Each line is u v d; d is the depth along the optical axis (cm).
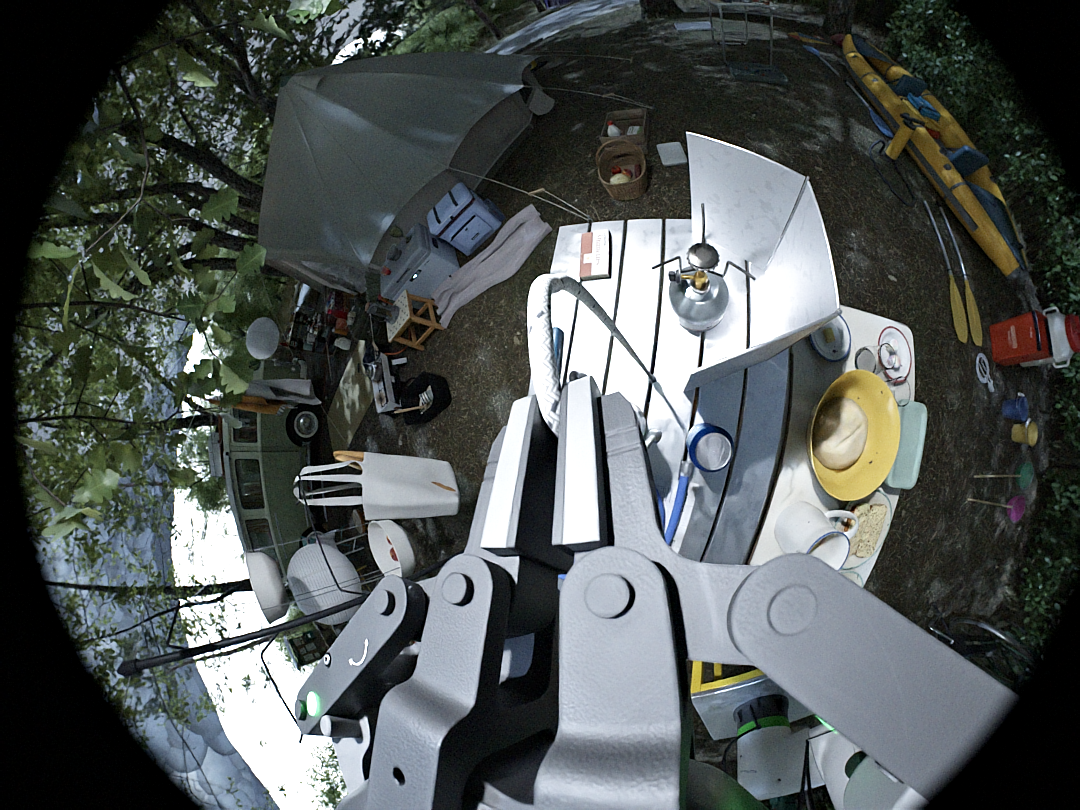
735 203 27.2
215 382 26.1
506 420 152.3
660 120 121.7
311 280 213.1
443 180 158.7
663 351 43.7
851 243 69.8
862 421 27.4
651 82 124.8
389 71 83.6
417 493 95.3
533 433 5.0
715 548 36.0
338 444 282.3
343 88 75.8
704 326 38.1
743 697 22.9
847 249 71.7
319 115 82.2
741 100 90.7
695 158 24.2
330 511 314.8
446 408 176.5
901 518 46.2
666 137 119.4
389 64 82.7
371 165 129.6
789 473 38.9
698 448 29.5
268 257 121.1
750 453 35.6
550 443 5.6
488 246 174.6
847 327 32.8
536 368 5.4
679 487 38.9
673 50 113.0
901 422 22.4
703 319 36.0
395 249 149.7
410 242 153.7
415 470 105.9
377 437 223.2
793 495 37.8
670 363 43.0
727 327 38.9
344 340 271.6
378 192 143.9
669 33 112.9
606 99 143.6
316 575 55.3
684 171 114.9
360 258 169.2
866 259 65.6
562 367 51.9
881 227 56.0
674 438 41.6
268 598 25.1
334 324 283.7
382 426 218.6
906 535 41.2
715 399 39.2
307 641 228.6
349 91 80.7
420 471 107.7
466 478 163.5
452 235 153.3
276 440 247.0
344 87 75.6
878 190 50.9
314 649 222.2
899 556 40.4
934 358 42.0
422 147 129.8
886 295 60.5
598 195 138.7
